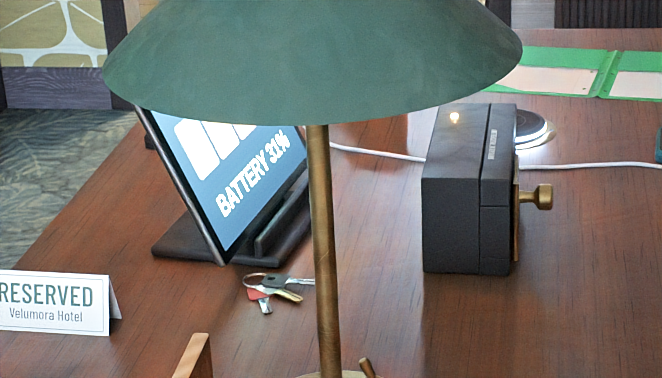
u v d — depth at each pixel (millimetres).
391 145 1385
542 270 1097
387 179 1299
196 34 690
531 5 3880
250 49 670
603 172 1287
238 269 1128
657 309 1025
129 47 733
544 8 3877
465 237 1081
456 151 1116
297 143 1268
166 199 1280
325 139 781
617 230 1162
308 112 650
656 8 3256
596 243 1140
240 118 654
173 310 1064
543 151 1347
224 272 1124
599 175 1280
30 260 1166
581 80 1549
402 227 1191
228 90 663
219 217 1092
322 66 661
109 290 1034
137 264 1147
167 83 683
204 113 662
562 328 1005
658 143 1314
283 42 668
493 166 1080
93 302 1028
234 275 1117
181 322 1044
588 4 3279
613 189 1247
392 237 1172
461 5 724
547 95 1508
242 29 678
